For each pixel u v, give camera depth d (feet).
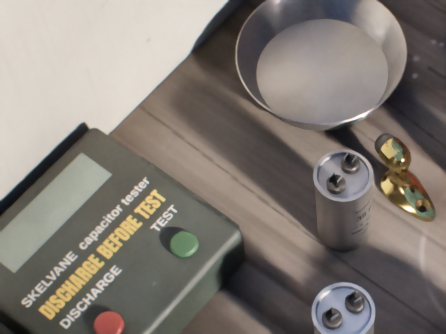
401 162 3.267
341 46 3.631
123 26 3.247
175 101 3.547
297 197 3.398
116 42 3.262
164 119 3.517
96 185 3.212
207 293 3.191
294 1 3.626
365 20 3.639
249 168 3.442
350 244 3.281
